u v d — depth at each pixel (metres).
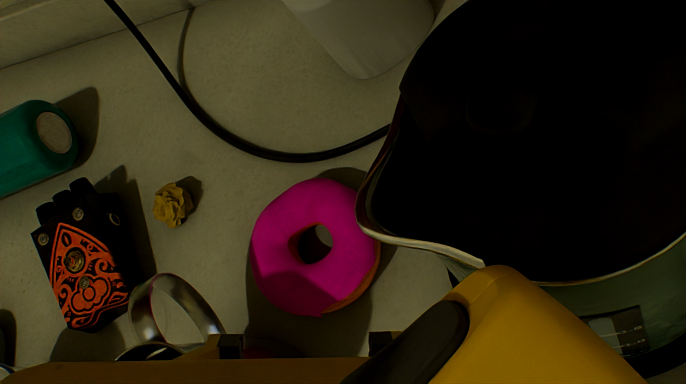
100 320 0.545
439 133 0.234
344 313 0.468
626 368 0.107
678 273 0.232
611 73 0.211
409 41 0.492
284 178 0.522
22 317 0.602
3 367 0.484
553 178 0.209
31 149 0.571
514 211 0.213
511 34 0.230
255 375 0.212
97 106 0.638
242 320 0.502
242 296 0.508
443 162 0.232
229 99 0.569
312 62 0.542
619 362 0.107
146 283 0.411
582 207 0.204
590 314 0.249
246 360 0.224
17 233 0.636
